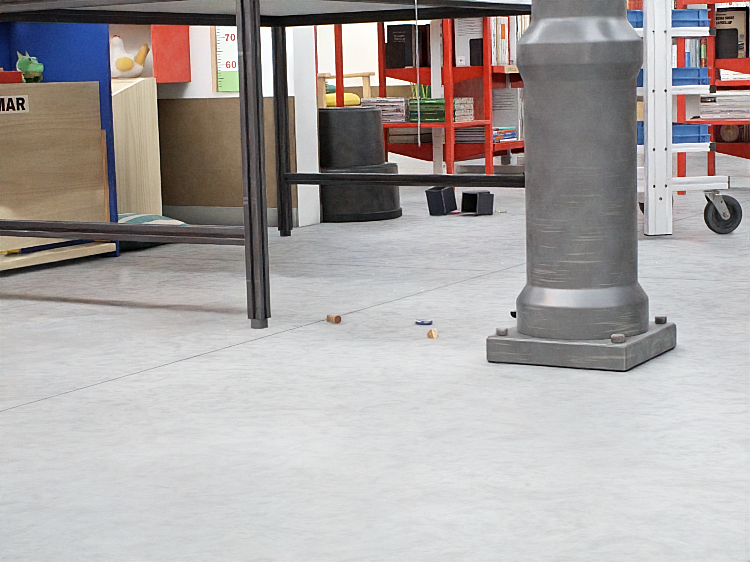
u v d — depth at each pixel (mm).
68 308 3759
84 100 4739
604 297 2822
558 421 2389
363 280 4127
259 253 3342
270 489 2039
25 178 4527
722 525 1819
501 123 7910
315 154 5756
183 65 5790
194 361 2994
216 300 3826
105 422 2472
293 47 5597
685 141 4971
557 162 2812
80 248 4715
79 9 4406
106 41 4773
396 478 2077
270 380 2783
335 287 4003
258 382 2767
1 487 2085
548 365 2836
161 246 5139
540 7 2822
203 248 5040
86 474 2144
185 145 5875
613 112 2797
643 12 4863
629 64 2794
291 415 2487
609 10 2791
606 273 2827
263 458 2208
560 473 2078
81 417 2515
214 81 5758
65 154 4674
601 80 2781
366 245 4991
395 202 5926
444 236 5203
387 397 2606
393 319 3446
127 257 4839
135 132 5560
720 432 2285
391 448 2246
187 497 2010
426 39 7907
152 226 3486
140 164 5592
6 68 4965
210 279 4238
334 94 10865
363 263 4507
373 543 1789
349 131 5832
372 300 3750
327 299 3789
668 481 2021
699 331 3173
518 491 1994
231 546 1792
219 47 5740
